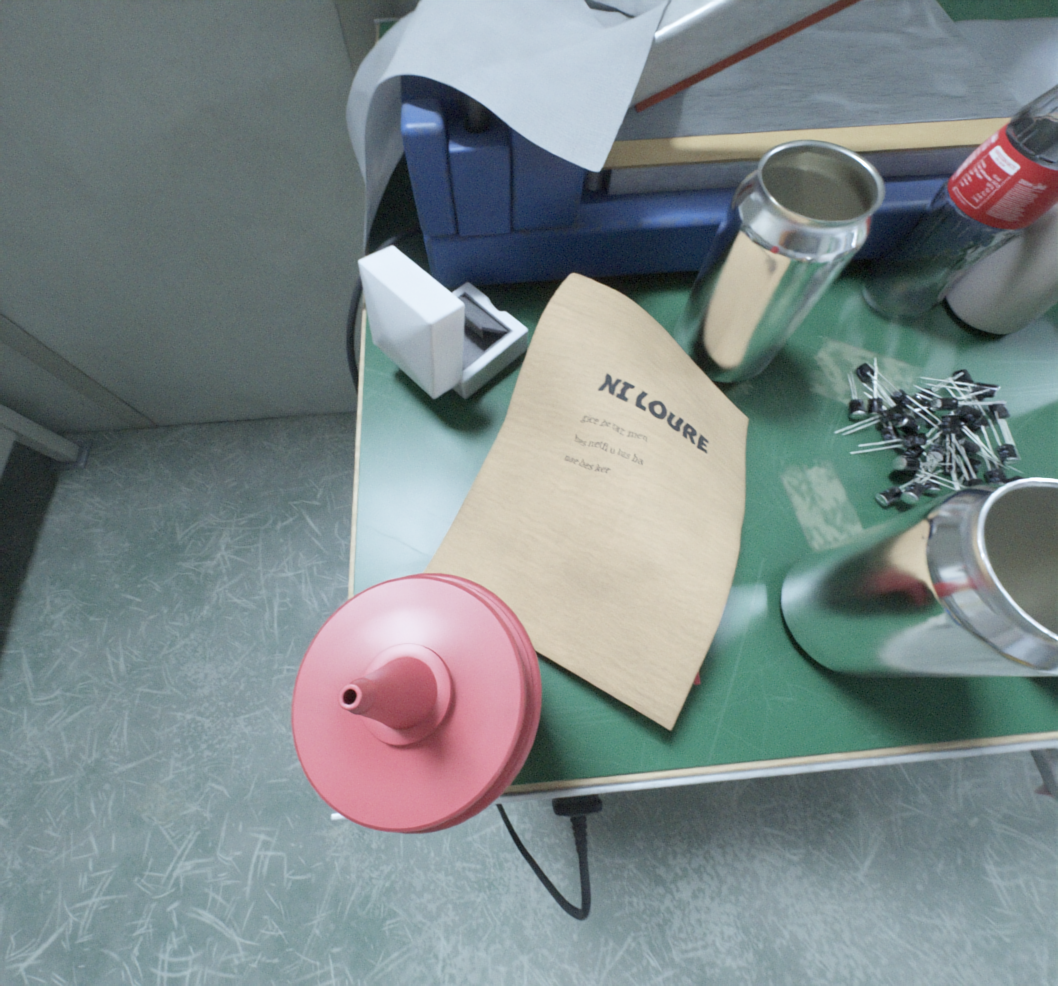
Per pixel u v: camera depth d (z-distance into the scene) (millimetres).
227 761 914
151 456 1168
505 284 355
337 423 1203
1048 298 300
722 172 309
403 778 85
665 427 247
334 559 1067
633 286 354
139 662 984
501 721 89
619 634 224
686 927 815
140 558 1069
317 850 859
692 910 824
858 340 334
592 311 274
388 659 89
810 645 238
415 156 254
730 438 279
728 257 243
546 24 264
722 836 865
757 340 271
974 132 310
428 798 84
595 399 252
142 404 1110
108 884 841
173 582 1048
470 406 314
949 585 158
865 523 282
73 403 1084
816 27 364
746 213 226
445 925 817
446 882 840
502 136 257
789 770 233
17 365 954
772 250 222
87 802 889
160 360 977
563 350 266
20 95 546
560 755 236
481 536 267
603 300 279
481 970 794
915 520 178
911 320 341
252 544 1081
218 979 791
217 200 679
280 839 866
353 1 494
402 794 84
